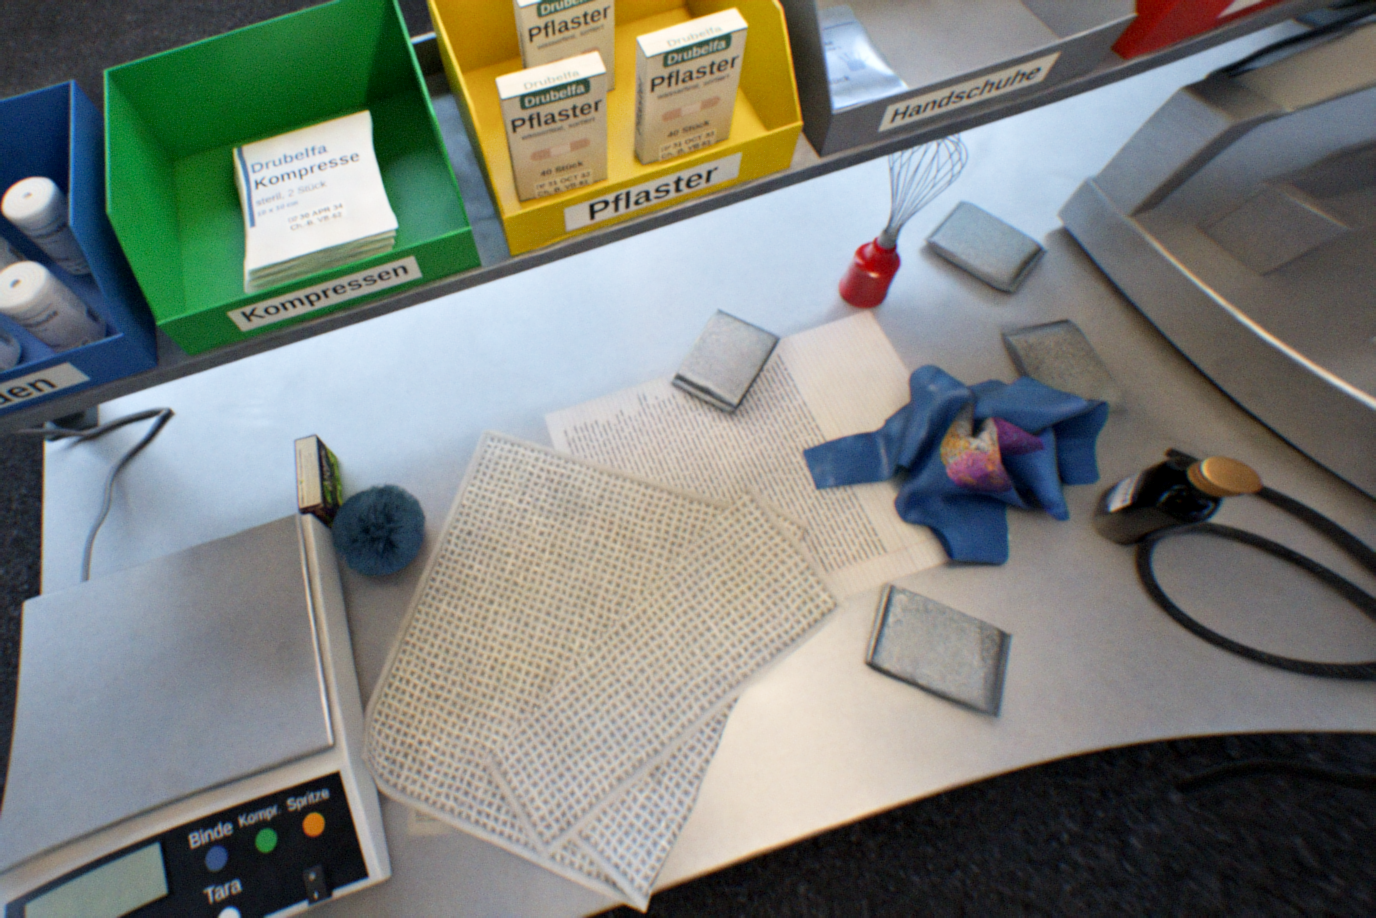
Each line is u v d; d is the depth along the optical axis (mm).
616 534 825
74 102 600
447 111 702
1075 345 852
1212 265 811
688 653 756
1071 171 988
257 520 884
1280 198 769
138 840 667
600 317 963
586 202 585
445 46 595
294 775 675
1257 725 700
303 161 636
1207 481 661
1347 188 825
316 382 964
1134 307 889
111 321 624
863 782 696
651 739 722
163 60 619
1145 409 831
